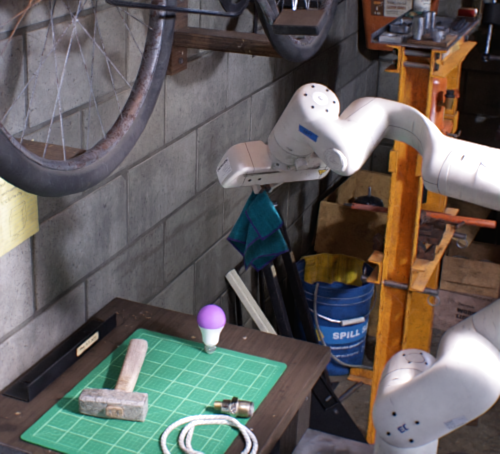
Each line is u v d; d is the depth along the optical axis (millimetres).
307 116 1463
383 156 4609
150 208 2460
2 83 1791
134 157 2335
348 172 1460
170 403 1897
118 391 1856
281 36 2088
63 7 1942
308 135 1477
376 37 2709
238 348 2117
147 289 2517
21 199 1903
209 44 2348
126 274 2390
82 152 1450
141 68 1564
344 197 4034
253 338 2161
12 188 1868
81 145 2102
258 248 1731
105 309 2281
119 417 1834
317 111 1461
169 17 1590
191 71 2564
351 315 3444
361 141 1452
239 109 2932
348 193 4076
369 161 4624
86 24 2036
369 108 1493
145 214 2438
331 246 3756
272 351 2107
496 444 3130
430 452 1434
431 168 1383
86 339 2076
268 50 2287
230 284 3106
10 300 1925
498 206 1349
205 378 1989
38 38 1878
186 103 2566
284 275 3620
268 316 3518
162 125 2452
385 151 4598
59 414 1852
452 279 3780
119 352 2083
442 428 1319
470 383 1283
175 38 2382
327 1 2411
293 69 3367
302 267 3631
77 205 2115
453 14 4281
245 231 1705
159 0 1578
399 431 1335
